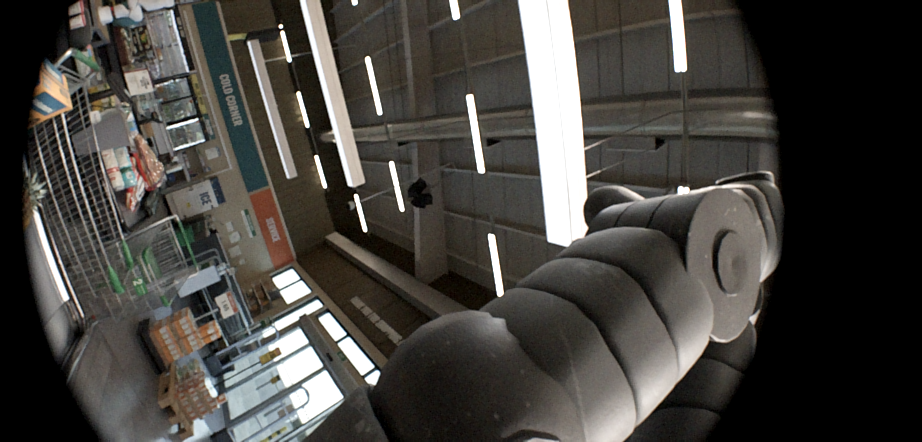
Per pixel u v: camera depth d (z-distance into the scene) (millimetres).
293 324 8384
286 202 11915
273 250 11753
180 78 9032
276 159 11563
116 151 1683
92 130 1465
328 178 12683
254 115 11005
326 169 12601
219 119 10373
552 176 1218
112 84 1586
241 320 8576
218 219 10679
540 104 1163
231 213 10886
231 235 10953
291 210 12017
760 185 50
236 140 10704
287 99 11539
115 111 1668
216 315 7584
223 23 10078
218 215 10667
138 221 2053
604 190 108
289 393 5102
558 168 1186
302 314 8445
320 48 2647
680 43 2596
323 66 2678
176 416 3321
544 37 1065
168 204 9811
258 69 4294
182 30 8845
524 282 50
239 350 6733
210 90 10123
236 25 10342
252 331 8619
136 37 4776
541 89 1140
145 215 2369
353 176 2930
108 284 1277
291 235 12142
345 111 2824
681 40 2579
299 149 11964
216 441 4486
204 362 6328
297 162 11948
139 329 3518
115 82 1593
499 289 5858
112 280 1279
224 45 10152
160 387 3426
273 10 10899
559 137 1143
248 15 10500
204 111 9502
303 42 11604
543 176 1251
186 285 6541
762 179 53
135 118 3162
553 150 1180
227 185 10727
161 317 4697
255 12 10583
